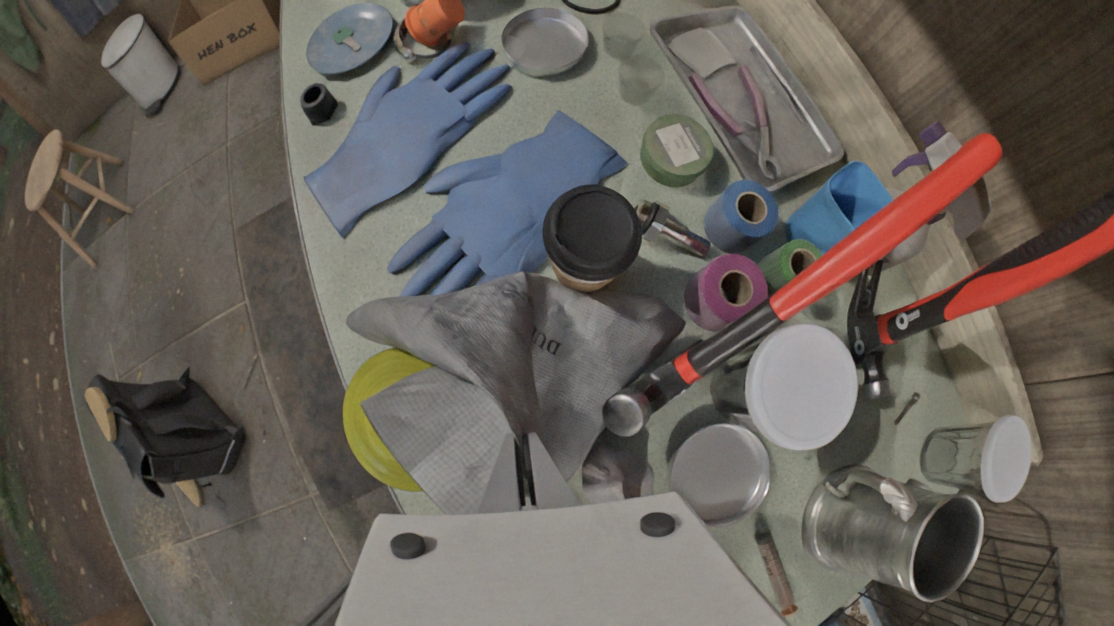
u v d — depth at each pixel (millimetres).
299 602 756
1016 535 420
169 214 909
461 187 365
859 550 298
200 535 694
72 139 698
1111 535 272
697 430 363
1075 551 323
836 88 458
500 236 359
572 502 111
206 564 667
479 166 370
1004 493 314
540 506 107
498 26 429
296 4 372
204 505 733
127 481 609
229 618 626
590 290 345
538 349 318
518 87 415
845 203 414
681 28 483
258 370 924
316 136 347
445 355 175
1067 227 204
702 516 350
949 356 451
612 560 60
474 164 370
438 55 396
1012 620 401
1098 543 290
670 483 338
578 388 319
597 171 402
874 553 282
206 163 995
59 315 586
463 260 348
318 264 321
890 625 729
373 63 381
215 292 926
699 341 388
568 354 325
